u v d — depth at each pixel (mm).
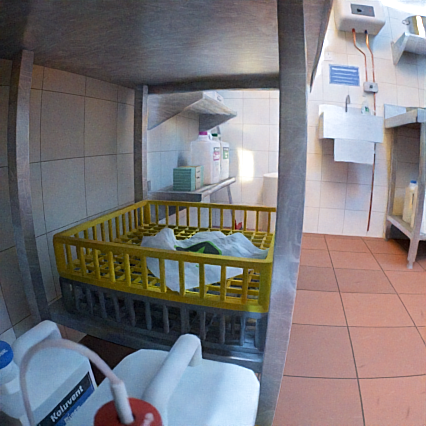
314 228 2248
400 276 1409
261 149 2223
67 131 801
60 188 801
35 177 695
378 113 1938
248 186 2307
